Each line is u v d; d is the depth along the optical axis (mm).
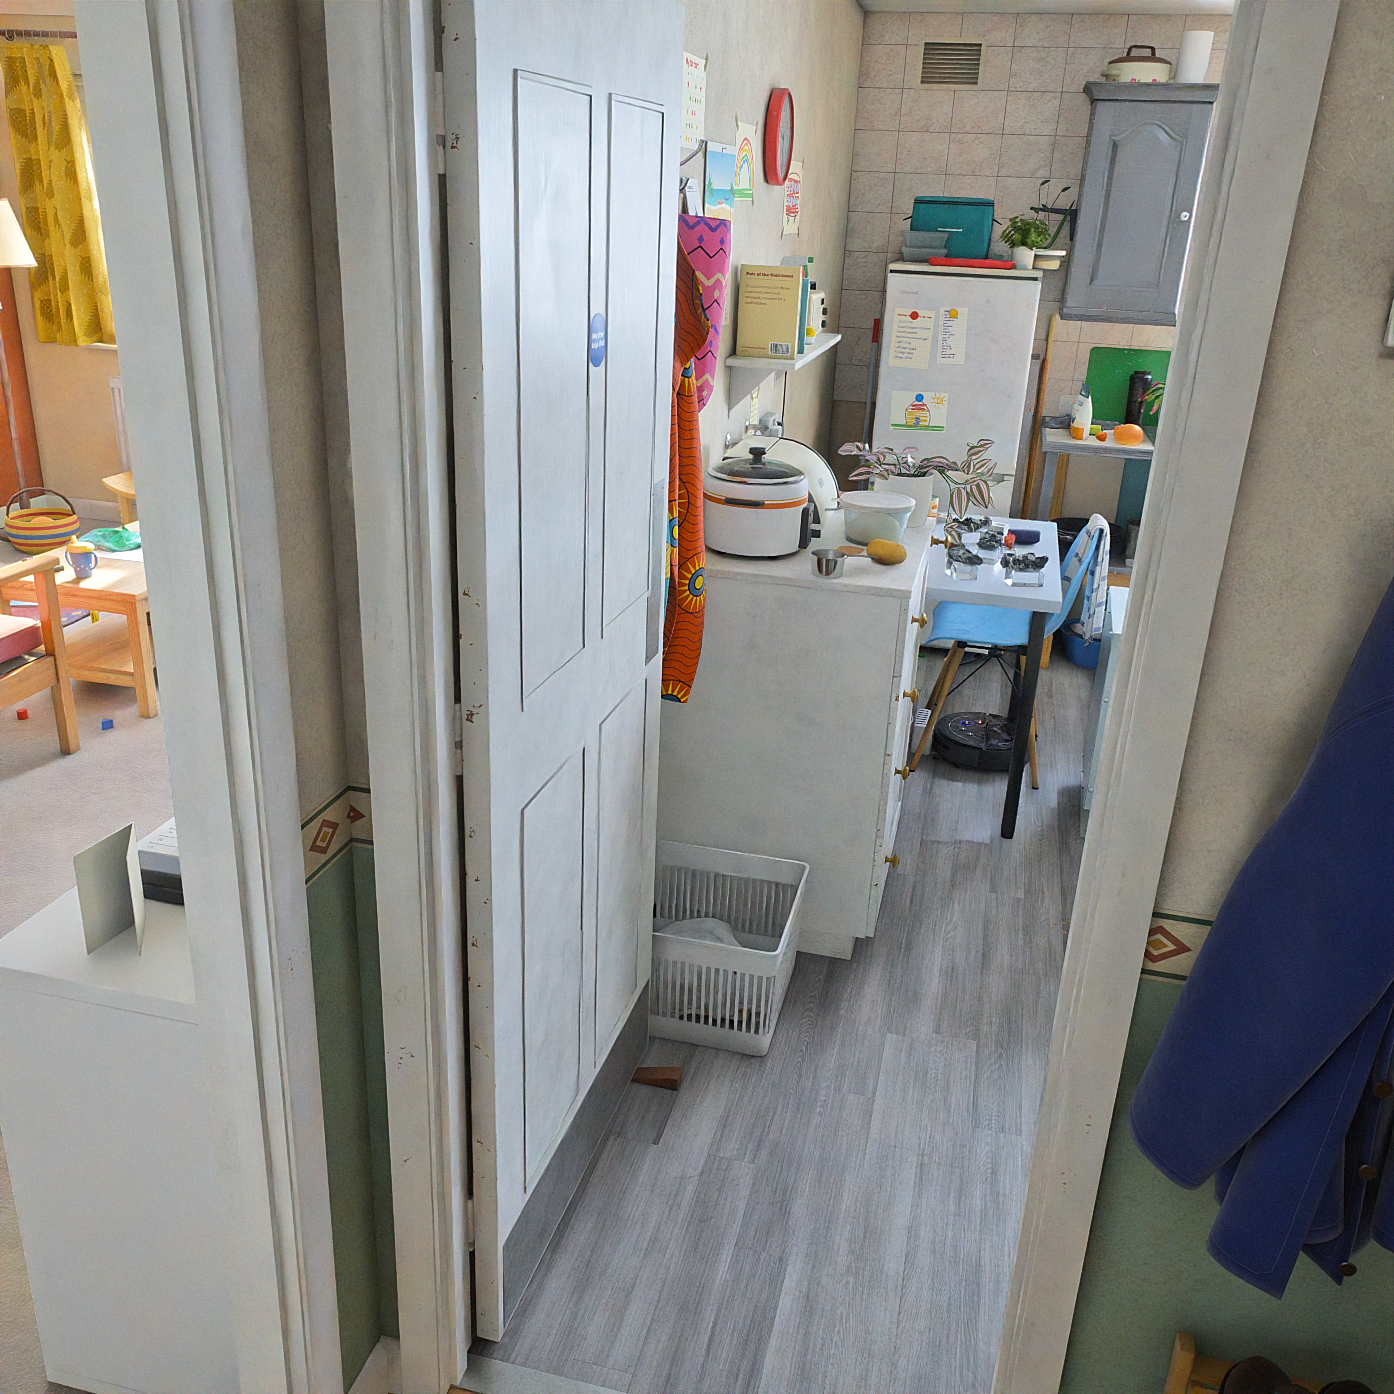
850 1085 2659
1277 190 1112
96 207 5985
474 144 1385
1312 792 1193
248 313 1234
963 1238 2281
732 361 3353
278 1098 1530
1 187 6137
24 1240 1842
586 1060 2288
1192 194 4644
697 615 2673
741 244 3376
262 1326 1662
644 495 2158
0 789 3749
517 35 1443
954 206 4867
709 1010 2715
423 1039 1695
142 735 4145
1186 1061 1325
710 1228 2277
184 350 1205
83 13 1126
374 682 1511
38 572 3735
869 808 2936
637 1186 2364
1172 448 1232
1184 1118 1331
